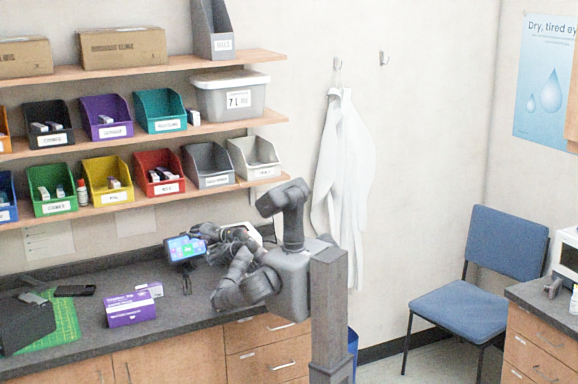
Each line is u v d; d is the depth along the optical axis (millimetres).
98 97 2528
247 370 2550
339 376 2148
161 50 2363
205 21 2431
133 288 2595
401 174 3311
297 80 2895
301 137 2994
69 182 2520
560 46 2947
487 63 3330
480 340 3003
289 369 2640
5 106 2412
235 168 2771
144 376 2357
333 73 2963
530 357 2699
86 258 2728
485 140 3486
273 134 2927
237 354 2506
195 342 2406
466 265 3558
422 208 3442
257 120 2596
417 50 3121
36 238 2609
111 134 2356
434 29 3126
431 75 3202
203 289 2572
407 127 3236
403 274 3528
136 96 2508
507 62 3270
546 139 3118
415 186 3375
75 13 2417
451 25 3161
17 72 2184
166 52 2372
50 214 2352
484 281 3730
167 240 2630
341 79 2990
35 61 2200
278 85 2863
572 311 2510
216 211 2922
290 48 2833
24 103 2419
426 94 3224
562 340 2517
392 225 3389
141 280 2659
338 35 2914
